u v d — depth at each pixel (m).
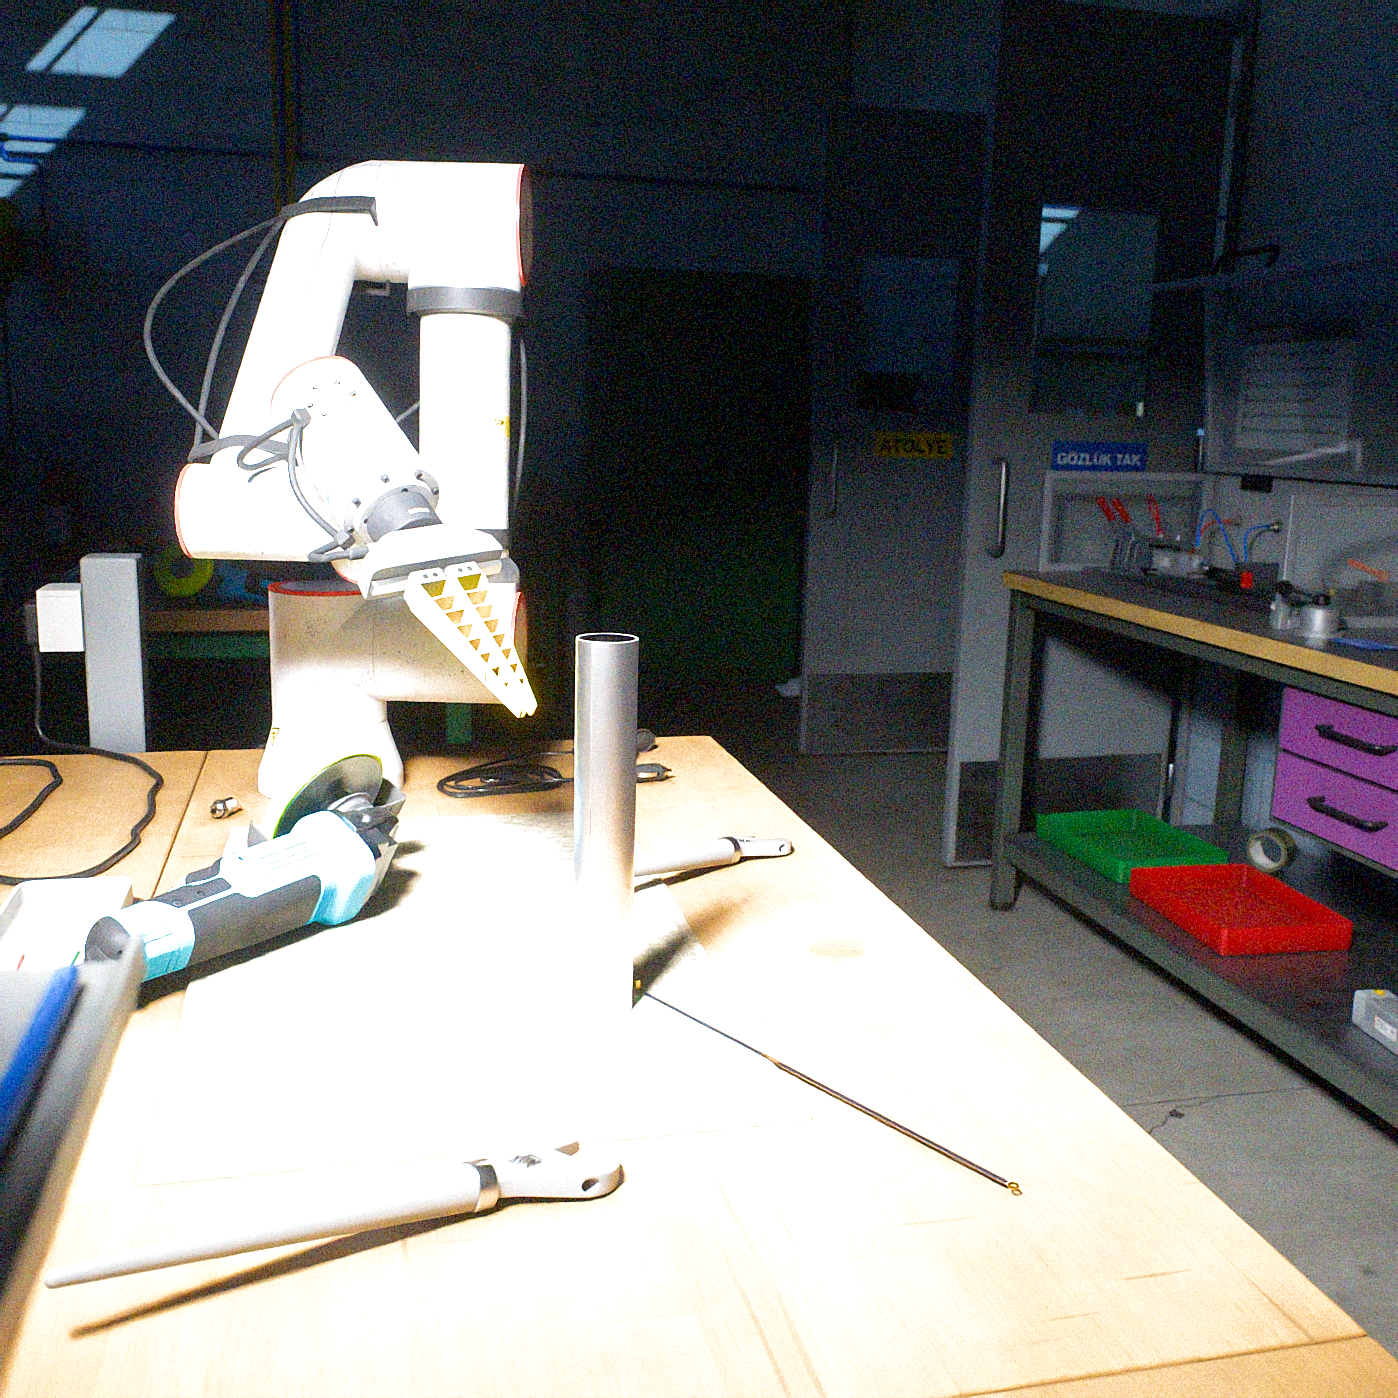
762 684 6.819
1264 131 3.753
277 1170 0.743
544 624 6.923
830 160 4.984
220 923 0.965
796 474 6.613
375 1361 0.599
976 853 4.104
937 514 5.320
